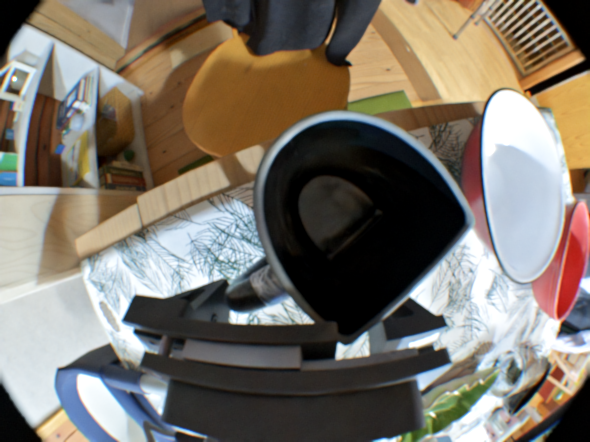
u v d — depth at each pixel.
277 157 0.077
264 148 0.180
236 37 0.461
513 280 0.100
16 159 0.201
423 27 0.809
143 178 0.881
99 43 0.641
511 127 0.126
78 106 0.501
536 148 0.113
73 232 0.416
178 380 0.053
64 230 0.380
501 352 0.173
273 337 0.065
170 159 0.958
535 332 0.165
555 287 0.094
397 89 0.865
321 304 0.089
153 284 0.194
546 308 0.107
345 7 0.277
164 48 0.906
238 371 0.055
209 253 0.187
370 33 0.846
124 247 0.194
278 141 0.073
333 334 0.064
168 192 0.189
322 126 0.077
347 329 0.080
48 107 0.447
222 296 0.115
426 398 0.164
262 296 0.088
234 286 0.100
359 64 0.873
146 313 0.073
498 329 0.172
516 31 0.593
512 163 0.149
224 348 0.064
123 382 0.179
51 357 0.316
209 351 0.063
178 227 0.188
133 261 0.195
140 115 0.943
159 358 0.056
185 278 0.191
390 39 0.840
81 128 0.549
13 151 0.214
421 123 0.169
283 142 0.073
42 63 0.196
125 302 0.200
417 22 0.808
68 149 0.561
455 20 0.767
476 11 0.448
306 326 0.067
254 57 0.462
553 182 0.101
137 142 0.884
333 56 0.414
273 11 0.316
